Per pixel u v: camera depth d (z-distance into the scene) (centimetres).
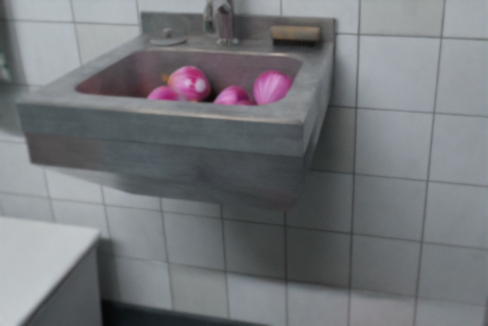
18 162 113.7
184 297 117.7
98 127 61.0
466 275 100.1
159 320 121.0
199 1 91.6
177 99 71.7
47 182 114.0
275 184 58.9
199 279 114.8
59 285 95.4
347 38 88.3
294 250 106.5
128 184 72.3
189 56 84.2
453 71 86.5
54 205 116.0
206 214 108.0
